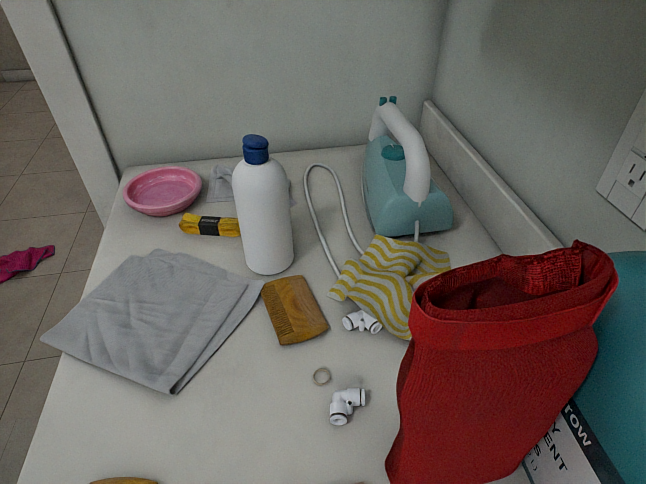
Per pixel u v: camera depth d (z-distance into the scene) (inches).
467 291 10.24
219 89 29.51
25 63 138.28
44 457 16.05
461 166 27.76
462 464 13.36
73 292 70.17
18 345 62.47
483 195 25.45
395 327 20.02
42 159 102.79
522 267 9.59
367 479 15.30
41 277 72.86
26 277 72.91
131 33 26.44
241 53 28.27
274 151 33.30
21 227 83.18
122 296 21.80
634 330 10.56
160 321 20.53
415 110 33.18
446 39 29.24
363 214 27.07
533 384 10.48
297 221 26.60
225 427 16.78
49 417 17.20
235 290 21.87
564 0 18.31
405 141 23.07
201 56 27.96
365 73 30.60
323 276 22.95
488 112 25.13
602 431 11.16
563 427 12.77
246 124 31.48
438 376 9.77
